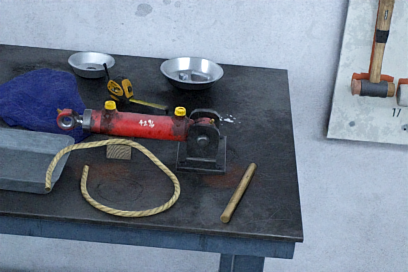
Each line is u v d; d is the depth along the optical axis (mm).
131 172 1856
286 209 1782
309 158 2541
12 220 1723
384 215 2622
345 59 2355
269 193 1828
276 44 2379
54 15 2365
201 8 2339
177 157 1899
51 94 2053
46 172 1745
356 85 2331
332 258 2703
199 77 2240
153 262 2736
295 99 2454
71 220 1703
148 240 1733
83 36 2390
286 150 1985
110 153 1890
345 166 2549
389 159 2532
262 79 2291
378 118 2433
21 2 2351
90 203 1736
